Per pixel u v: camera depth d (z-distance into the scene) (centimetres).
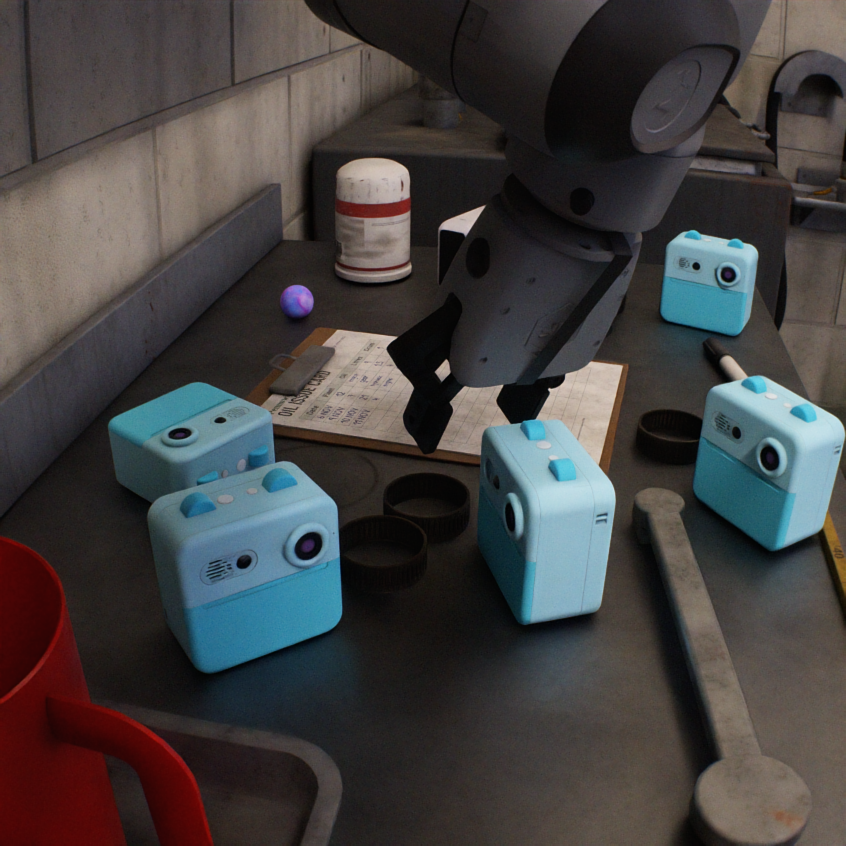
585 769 44.5
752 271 95.0
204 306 100.7
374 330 96.5
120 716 26.2
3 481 63.4
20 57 61.5
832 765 43.7
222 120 103.8
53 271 71.2
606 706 48.7
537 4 29.5
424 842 40.3
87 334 74.8
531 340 49.9
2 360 65.1
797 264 223.9
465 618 55.6
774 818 37.6
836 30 195.3
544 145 33.2
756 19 36.5
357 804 42.4
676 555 56.9
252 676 50.4
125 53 77.6
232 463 65.3
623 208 42.6
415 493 67.5
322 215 139.7
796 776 39.9
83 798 29.3
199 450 62.6
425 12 32.2
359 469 71.2
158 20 82.9
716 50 32.1
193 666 50.8
